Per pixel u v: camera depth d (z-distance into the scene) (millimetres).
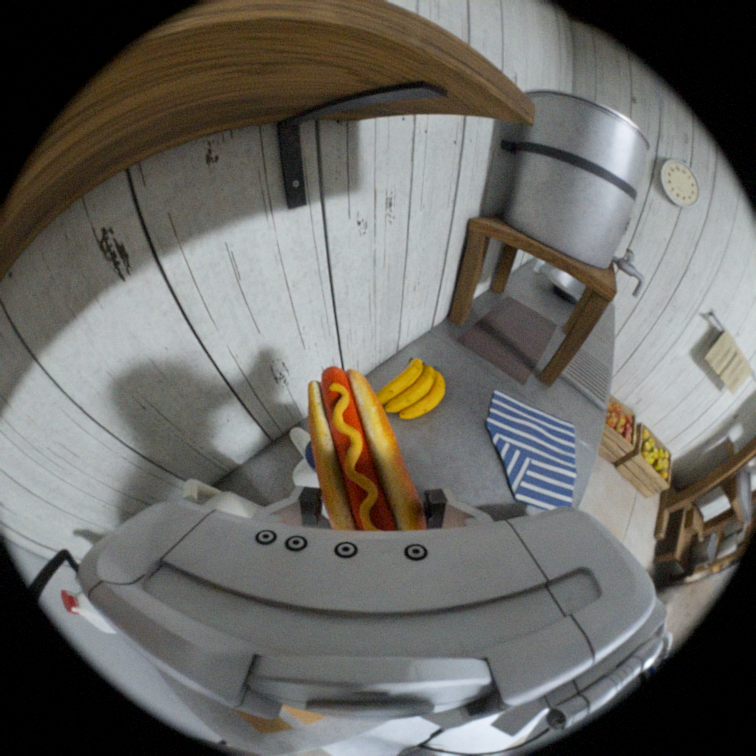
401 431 499
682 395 701
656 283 668
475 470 439
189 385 270
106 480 200
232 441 388
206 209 173
